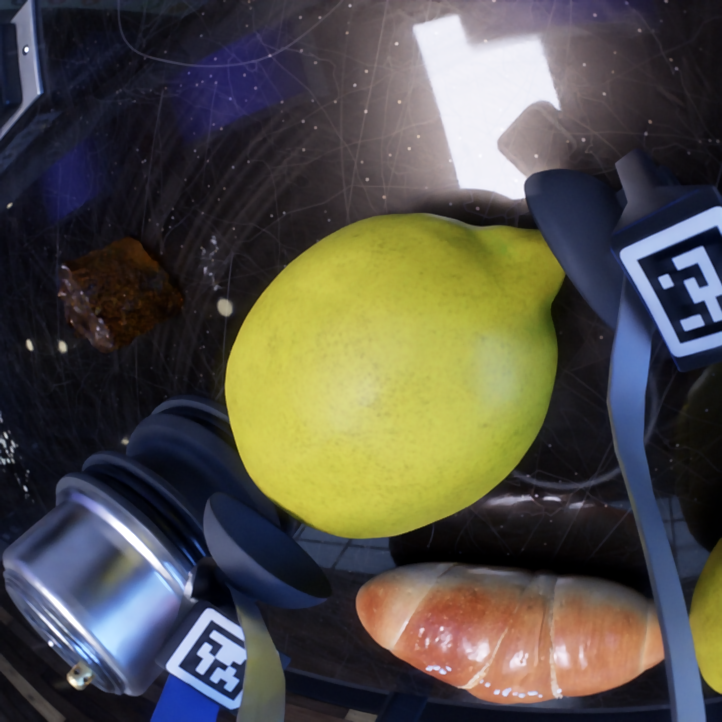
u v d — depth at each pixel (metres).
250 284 0.177
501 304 0.093
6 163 0.212
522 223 0.132
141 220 0.186
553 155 0.120
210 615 0.090
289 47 0.133
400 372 0.090
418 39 0.118
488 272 0.094
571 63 0.105
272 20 0.130
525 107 0.117
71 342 0.243
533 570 0.182
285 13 0.128
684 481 0.141
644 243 0.056
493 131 0.123
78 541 0.140
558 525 0.169
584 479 0.157
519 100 0.116
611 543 0.163
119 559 0.143
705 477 0.137
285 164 0.152
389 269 0.094
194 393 0.215
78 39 0.159
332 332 0.093
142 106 0.162
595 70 0.104
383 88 0.129
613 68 0.101
